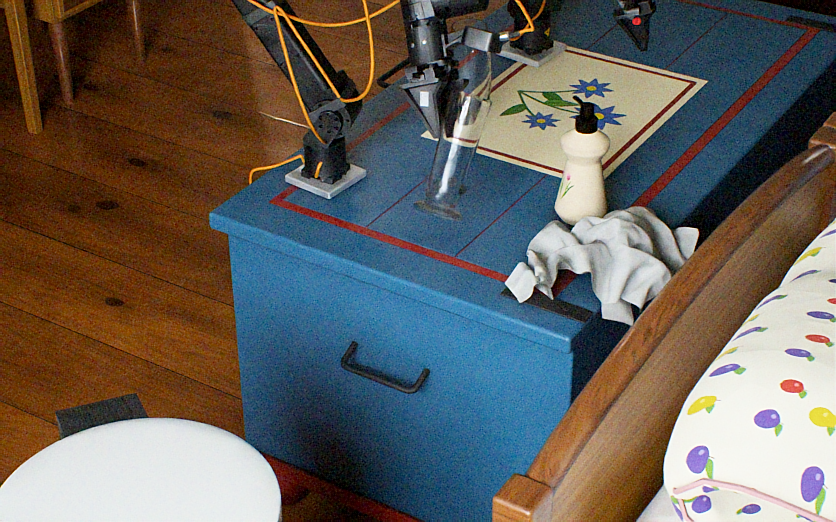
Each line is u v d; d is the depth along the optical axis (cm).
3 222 325.7
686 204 223.9
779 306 172.3
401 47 395.0
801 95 252.6
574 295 204.8
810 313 168.6
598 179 215.5
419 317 212.1
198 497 164.6
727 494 167.4
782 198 204.6
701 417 162.6
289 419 237.9
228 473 167.9
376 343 219.2
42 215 328.0
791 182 207.2
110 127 360.1
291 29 216.1
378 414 226.2
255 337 233.0
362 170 229.7
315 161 225.0
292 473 242.6
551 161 234.0
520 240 215.7
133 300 301.7
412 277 208.6
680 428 164.9
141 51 385.5
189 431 174.2
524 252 213.1
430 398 218.6
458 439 219.5
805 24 273.1
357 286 215.8
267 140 354.8
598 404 168.9
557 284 206.8
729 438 159.6
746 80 255.7
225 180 339.9
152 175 341.8
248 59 389.6
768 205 200.9
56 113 365.8
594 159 212.7
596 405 168.7
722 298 197.0
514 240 215.7
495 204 223.8
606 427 173.3
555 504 166.3
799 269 184.0
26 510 163.6
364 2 205.4
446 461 223.0
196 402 275.2
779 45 266.4
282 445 241.8
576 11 278.9
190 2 418.2
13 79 380.3
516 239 215.9
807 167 212.1
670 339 183.8
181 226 324.1
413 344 215.3
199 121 362.5
